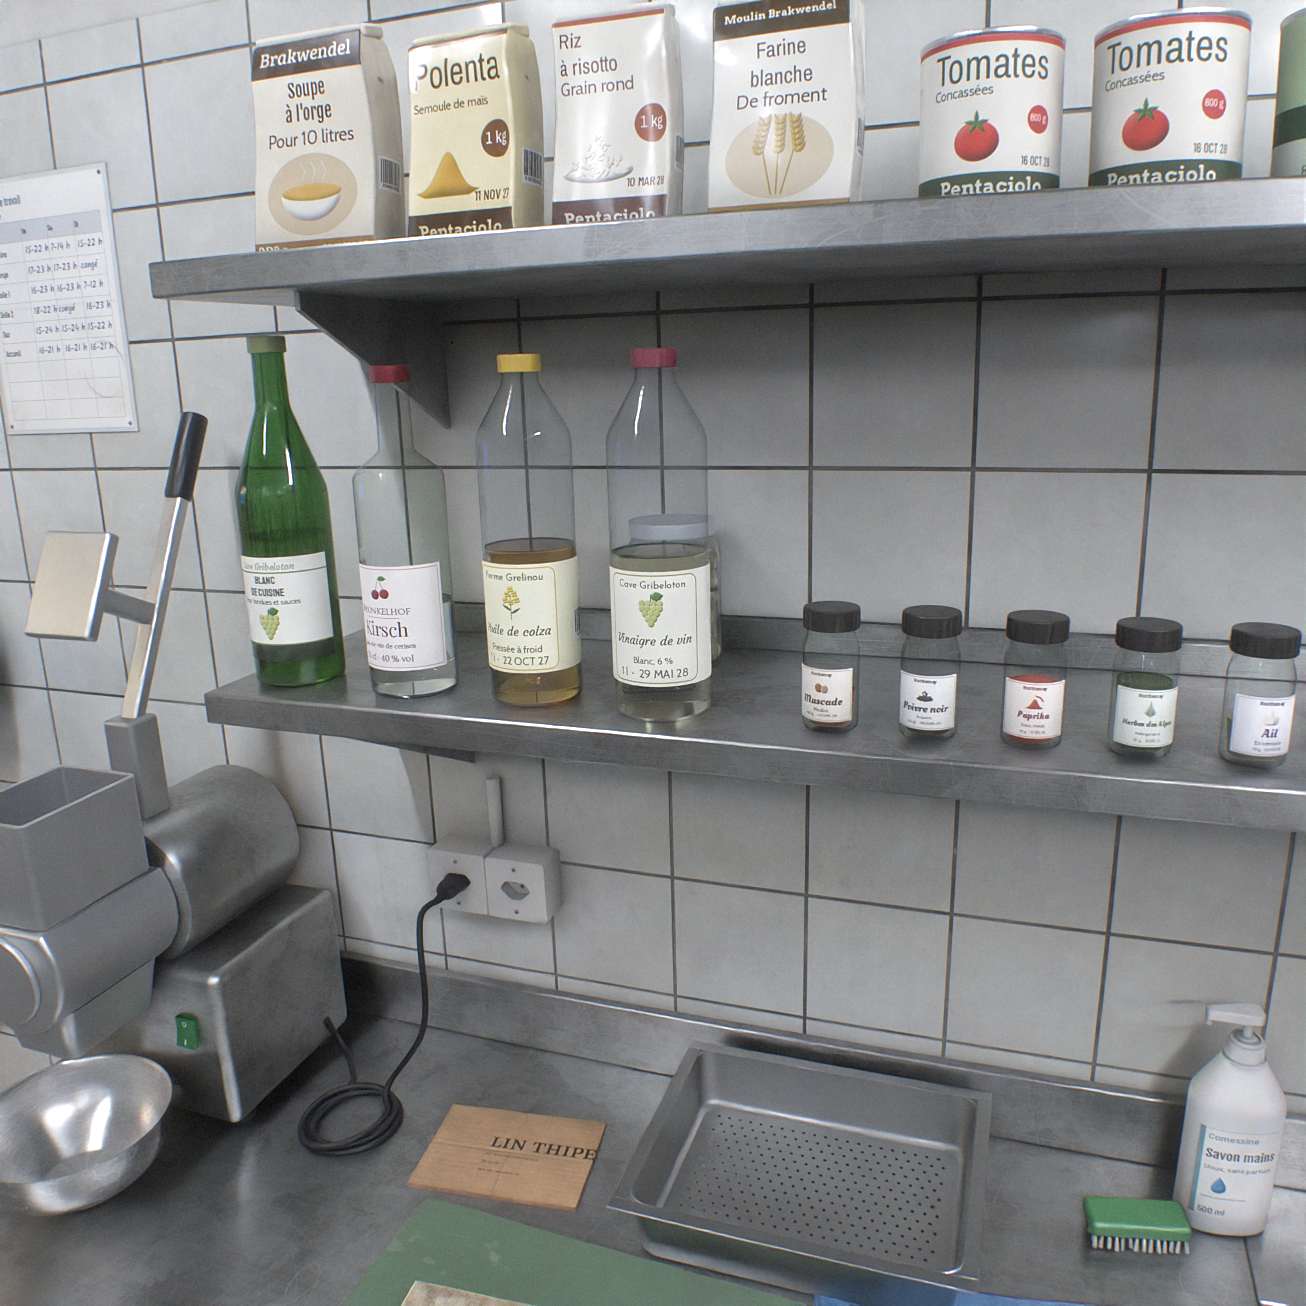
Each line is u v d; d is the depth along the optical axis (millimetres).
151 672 1118
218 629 1305
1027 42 701
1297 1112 1005
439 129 870
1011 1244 966
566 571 882
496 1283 925
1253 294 854
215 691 976
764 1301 897
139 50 1145
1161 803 711
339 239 922
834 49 753
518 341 1082
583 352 1060
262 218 937
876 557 1013
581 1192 1047
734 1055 1157
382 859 1306
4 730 1484
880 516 1002
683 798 1145
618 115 822
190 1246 989
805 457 1012
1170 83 674
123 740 1091
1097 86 717
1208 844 973
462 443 1130
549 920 1244
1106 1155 1068
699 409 1035
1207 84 670
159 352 1233
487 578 885
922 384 960
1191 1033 1021
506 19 1003
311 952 1239
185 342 1218
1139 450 913
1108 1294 906
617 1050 1241
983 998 1086
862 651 1029
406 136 1066
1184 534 917
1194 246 704
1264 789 687
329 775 1301
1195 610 929
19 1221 1018
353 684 986
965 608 998
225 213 1158
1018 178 722
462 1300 837
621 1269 936
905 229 677
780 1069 1141
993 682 933
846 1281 897
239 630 1294
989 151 720
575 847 1207
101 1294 933
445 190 879
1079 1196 1020
